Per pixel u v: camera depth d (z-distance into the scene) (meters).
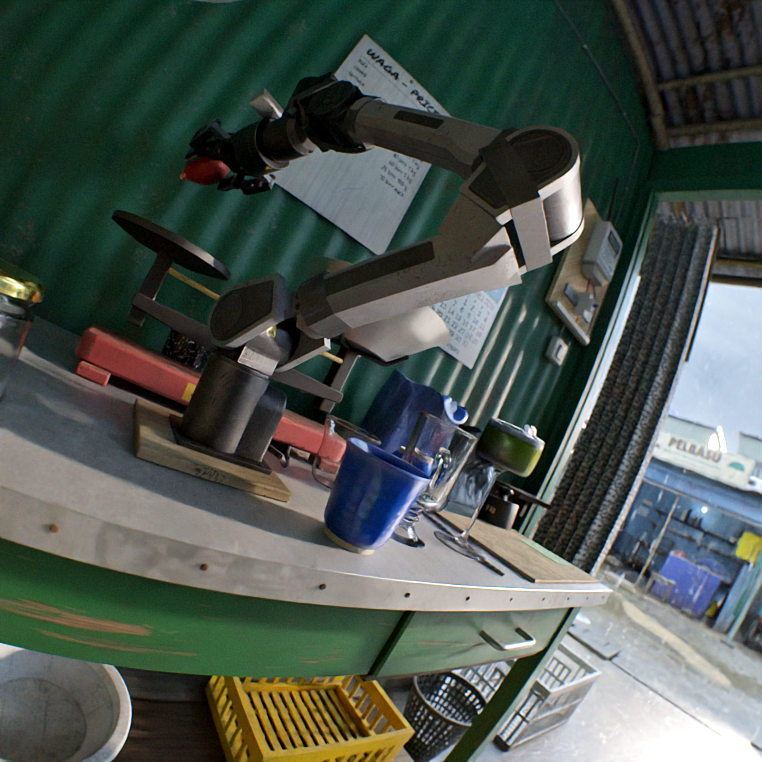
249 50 0.594
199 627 0.265
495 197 0.246
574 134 1.093
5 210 0.463
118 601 0.228
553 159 0.232
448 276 0.279
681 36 1.021
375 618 0.362
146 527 0.200
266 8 0.572
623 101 1.224
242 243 0.690
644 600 5.305
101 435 0.279
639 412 1.166
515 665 0.668
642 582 7.199
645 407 1.111
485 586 0.388
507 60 0.894
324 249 0.776
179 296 0.660
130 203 0.573
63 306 0.553
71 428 0.257
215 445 0.354
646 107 1.358
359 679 0.846
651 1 0.987
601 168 1.216
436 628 0.410
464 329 1.016
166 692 0.636
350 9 0.652
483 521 0.808
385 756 0.677
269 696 0.773
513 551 0.602
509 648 0.447
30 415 0.233
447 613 0.412
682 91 1.169
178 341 0.548
